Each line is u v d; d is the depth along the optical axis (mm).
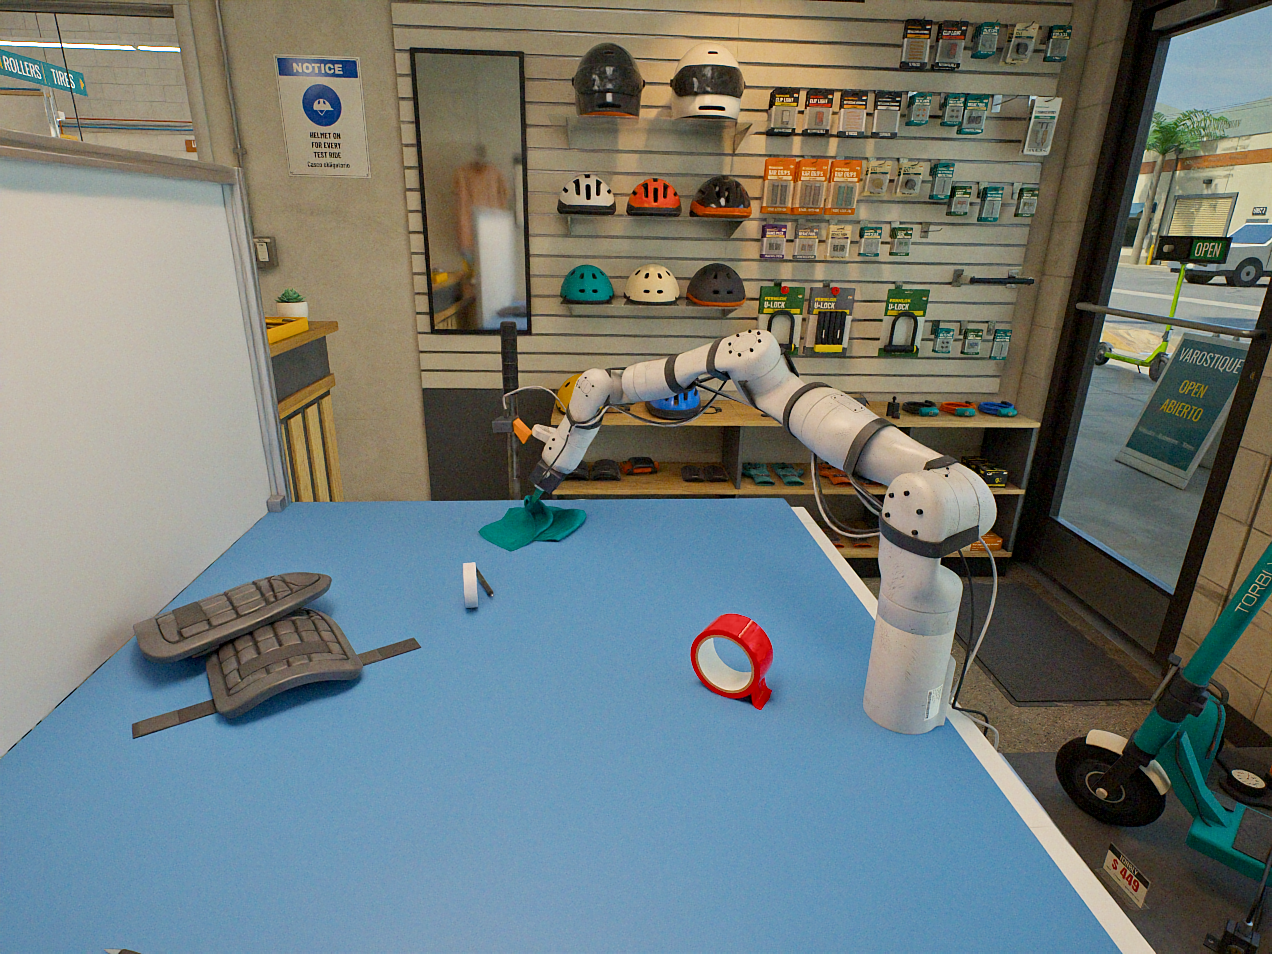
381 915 640
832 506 3235
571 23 2527
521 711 912
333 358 2889
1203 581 2155
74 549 935
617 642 1068
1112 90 2581
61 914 634
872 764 835
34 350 869
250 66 2532
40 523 877
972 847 725
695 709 923
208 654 978
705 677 956
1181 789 1485
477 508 1556
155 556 1112
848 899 666
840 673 1005
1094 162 2660
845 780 810
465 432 3002
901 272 2883
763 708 928
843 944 624
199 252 1246
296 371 1965
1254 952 1300
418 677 975
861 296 2906
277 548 1346
